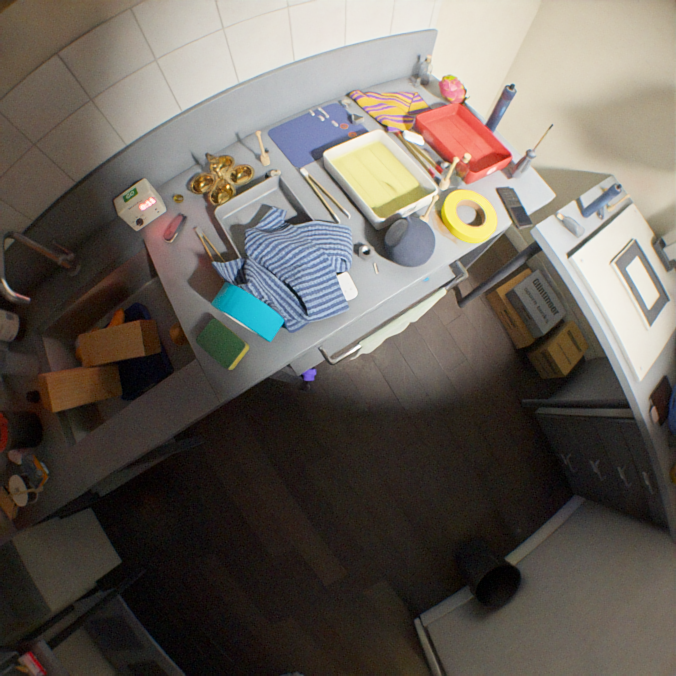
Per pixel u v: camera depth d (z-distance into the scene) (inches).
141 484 55.47
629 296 28.12
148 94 18.32
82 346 25.76
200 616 49.95
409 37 24.29
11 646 18.24
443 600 50.52
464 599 47.35
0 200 16.06
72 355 30.31
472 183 27.15
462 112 27.64
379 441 57.06
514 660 27.69
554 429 50.13
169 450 43.57
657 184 26.45
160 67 16.81
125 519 53.93
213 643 48.52
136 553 52.50
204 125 24.13
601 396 41.22
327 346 51.53
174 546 53.12
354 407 58.26
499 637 33.84
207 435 57.43
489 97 42.63
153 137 21.92
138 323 26.05
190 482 55.73
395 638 48.93
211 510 54.73
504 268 42.10
